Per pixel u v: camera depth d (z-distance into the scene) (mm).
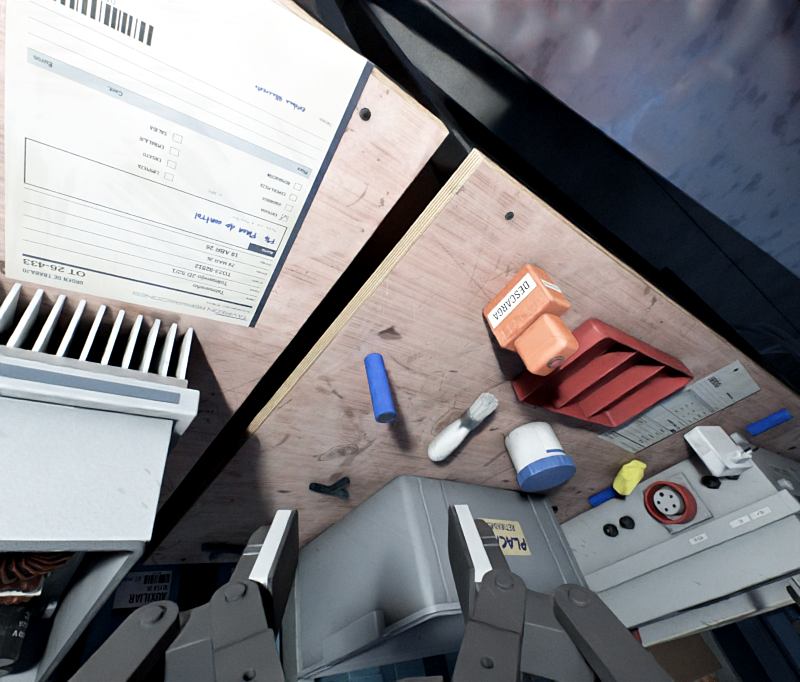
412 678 93
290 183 260
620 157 1252
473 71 993
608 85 326
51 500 212
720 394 636
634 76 326
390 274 330
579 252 358
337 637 561
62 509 213
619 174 1295
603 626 105
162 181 243
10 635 348
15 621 355
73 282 277
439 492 615
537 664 112
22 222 243
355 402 446
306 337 424
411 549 533
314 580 661
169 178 243
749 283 1861
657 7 295
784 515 688
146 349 300
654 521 837
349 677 728
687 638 1414
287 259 299
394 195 281
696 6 300
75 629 302
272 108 228
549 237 338
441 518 584
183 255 279
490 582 119
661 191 1380
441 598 500
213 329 331
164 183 244
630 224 1454
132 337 290
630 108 344
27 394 228
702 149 388
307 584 671
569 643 109
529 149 1167
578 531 943
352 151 254
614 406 579
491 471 665
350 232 294
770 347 1429
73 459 229
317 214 279
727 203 444
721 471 669
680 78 335
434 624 801
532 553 662
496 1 271
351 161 258
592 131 1172
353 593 586
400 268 327
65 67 198
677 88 341
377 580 560
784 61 344
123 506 228
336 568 630
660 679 91
